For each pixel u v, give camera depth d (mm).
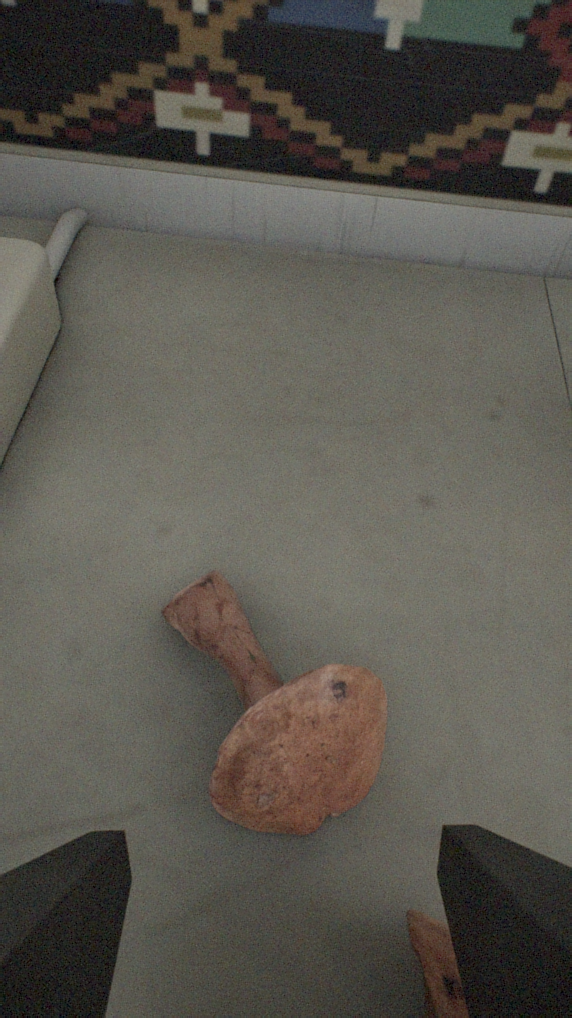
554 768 157
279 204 262
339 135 242
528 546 193
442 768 155
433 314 250
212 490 197
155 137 248
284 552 186
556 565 189
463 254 271
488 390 229
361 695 133
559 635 177
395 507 198
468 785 153
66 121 246
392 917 137
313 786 131
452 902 104
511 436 217
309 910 137
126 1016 126
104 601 174
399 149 243
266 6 215
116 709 158
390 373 230
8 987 63
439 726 161
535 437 217
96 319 237
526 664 171
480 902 89
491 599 182
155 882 138
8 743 152
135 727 156
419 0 210
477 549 191
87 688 161
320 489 200
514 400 227
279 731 125
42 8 221
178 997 128
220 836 144
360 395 223
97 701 159
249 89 233
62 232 251
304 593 179
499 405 225
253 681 146
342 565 185
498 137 238
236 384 223
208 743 155
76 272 251
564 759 158
